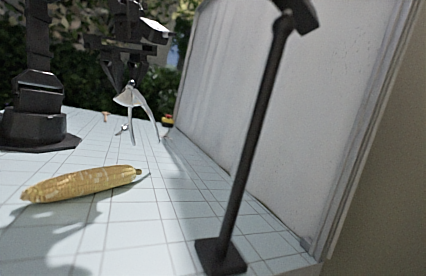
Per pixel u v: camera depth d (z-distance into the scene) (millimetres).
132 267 225
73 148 525
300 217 379
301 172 393
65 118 539
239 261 259
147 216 322
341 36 367
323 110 373
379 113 293
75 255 222
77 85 2684
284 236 363
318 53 406
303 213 375
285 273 279
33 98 481
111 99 2959
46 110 512
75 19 2812
